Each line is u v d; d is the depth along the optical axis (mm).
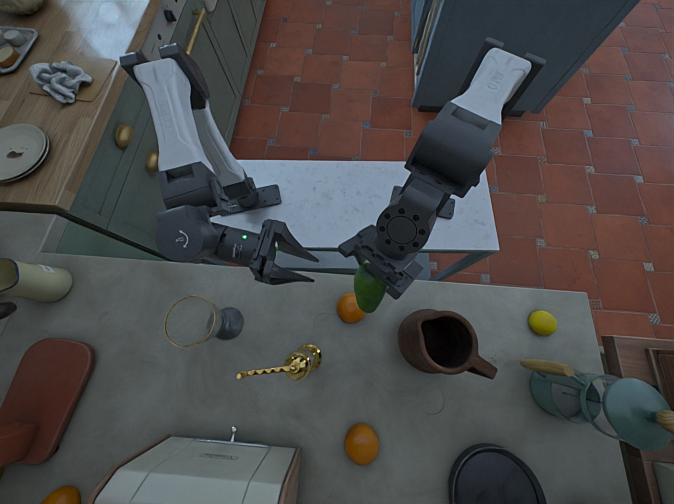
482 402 574
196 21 1252
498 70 343
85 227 813
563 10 1281
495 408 570
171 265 678
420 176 288
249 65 1982
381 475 535
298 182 849
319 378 592
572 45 1424
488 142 267
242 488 399
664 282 1550
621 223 1669
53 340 602
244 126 1940
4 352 616
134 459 444
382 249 369
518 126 1915
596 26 1333
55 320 638
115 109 912
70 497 515
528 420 563
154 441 557
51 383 574
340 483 532
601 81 2042
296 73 2100
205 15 1389
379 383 588
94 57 897
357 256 428
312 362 497
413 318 518
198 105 500
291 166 868
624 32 2209
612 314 1496
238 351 612
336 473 537
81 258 687
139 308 645
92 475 540
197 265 678
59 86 812
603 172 1788
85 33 940
